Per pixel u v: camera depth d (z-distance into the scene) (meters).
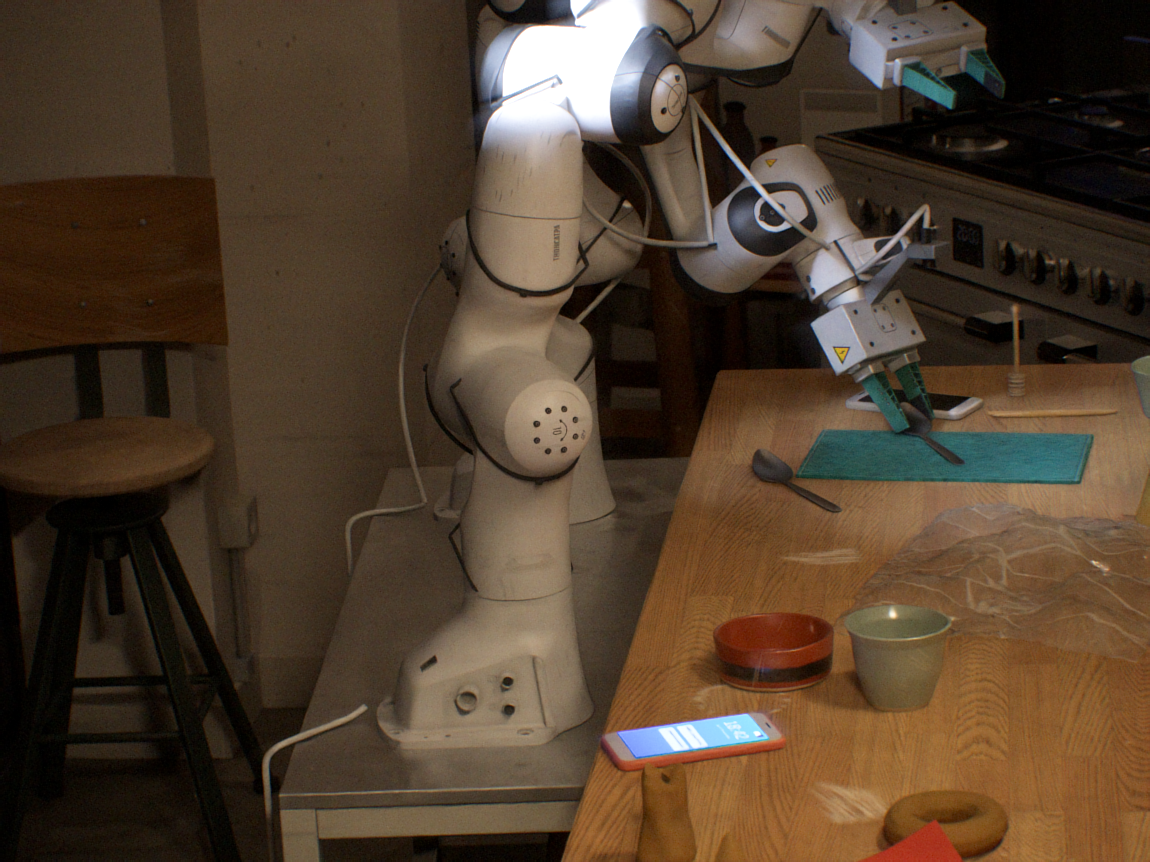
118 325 4.727
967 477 3.515
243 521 4.995
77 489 4.428
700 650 3.044
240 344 5.066
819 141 4.898
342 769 3.191
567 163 3.136
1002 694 2.891
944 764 2.740
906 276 4.747
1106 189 4.498
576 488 3.918
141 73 4.734
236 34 4.924
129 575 4.964
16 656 4.988
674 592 3.210
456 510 3.964
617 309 6.558
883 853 2.540
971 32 3.427
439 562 3.805
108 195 4.673
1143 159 4.578
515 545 3.206
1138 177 4.564
